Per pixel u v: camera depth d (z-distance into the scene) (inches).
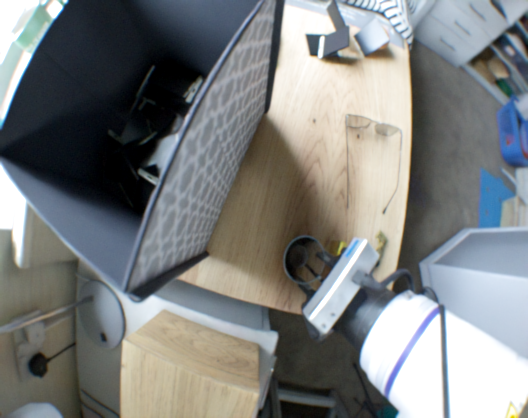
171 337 13.15
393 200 16.98
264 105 15.93
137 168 16.16
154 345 11.46
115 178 15.33
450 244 43.82
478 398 3.03
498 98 48.88
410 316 6.59
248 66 8.12
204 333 15.44
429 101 48.60
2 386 6.12
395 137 17.35
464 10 30.08
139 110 15.67
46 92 7.56
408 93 17.68
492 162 47.72
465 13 30.74
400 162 17.20
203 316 16.79
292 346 44.65
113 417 15.80
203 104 5.87
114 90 13.16
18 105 6.02
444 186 47.02
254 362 13.64
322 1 18.33
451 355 4.57
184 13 9.44
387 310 7.50
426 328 5.85
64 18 6.30
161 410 10.23
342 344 44.62
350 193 17.01
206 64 13.84
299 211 16.91
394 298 8.27
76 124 10.93
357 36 17.48
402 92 17.67
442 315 5.62
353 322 8.83
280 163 17.14
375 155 17.22
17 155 6.99
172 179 5.99
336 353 44.48
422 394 4.67
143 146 15.12
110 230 8.77
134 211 15.14
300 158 17.17
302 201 16.96
